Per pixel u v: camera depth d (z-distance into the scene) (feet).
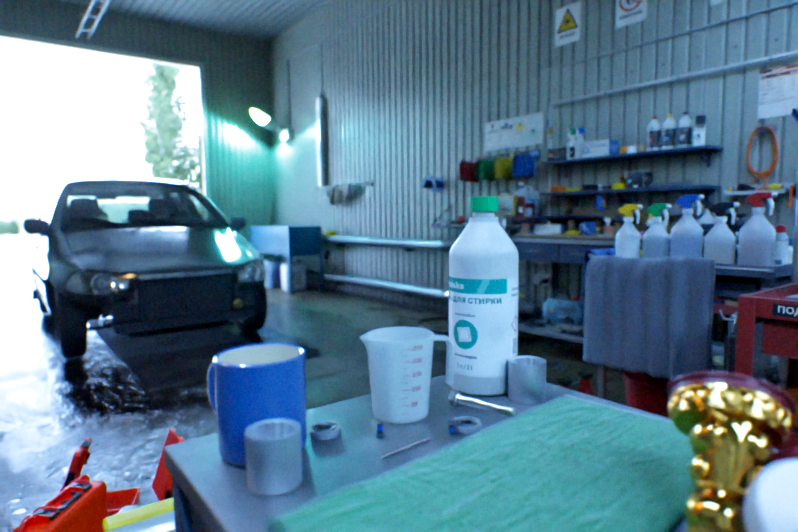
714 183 11.602
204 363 12.819
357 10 22.049
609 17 13.257
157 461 7.681
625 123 13.131
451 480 1.394
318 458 1.574
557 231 13.721
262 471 1.355
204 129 27.293
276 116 28.787
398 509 1.260
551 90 14.758
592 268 6.931
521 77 15.547
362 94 22.127
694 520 1.098
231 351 1.663
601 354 6.963
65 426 9.027
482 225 2.091
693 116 11.849
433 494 1.327
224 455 1.536
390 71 20.562
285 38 27.347
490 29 16.408
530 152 15.452
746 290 5.901
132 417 9.395
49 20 23.021
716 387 1.183
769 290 4.679
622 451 1.555
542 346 14.163
